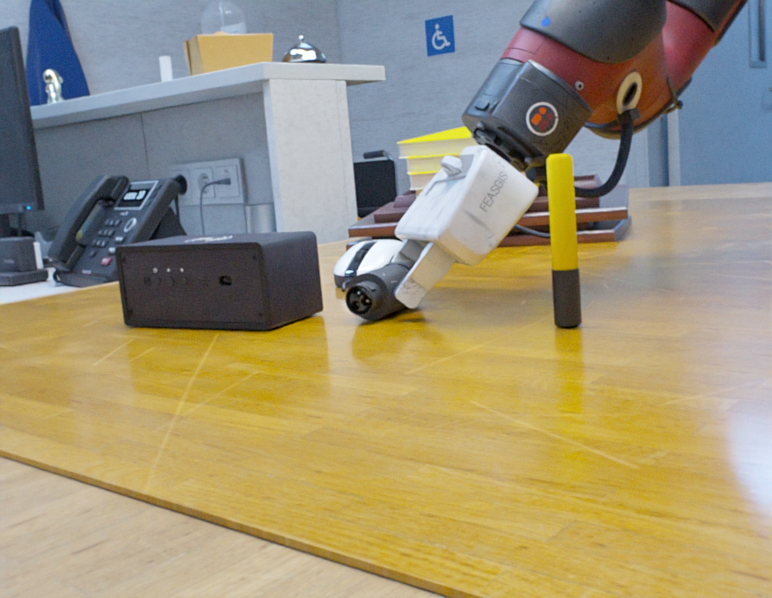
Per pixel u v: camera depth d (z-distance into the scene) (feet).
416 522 0.976
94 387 1.740
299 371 1.730
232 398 1.569
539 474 1.087
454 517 0.981
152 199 4.277
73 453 1.328
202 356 1.946
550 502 1.000
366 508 1.027
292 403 1.503
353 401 1.484
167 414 1.500
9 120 5.247
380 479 1.115
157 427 1.428
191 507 1.075
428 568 0.866
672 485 1.019
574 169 10.935
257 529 0.997
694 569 0.820
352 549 0.922
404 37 12.238
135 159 6.104
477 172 1.974
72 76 9.301
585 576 0.824
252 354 1.924
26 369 1.965
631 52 2.197
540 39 2.183
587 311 2.090
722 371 1.478
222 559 0.951
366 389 1.554
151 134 5.941
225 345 2.047
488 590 0.813
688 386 1.408
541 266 2.916
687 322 1.879
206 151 5.608
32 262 4.818
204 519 1.059
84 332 2.383
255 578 0.900
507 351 1.752
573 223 1.885
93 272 4.292
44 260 5.804
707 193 5.743
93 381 1.793
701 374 1.471
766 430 1.176
